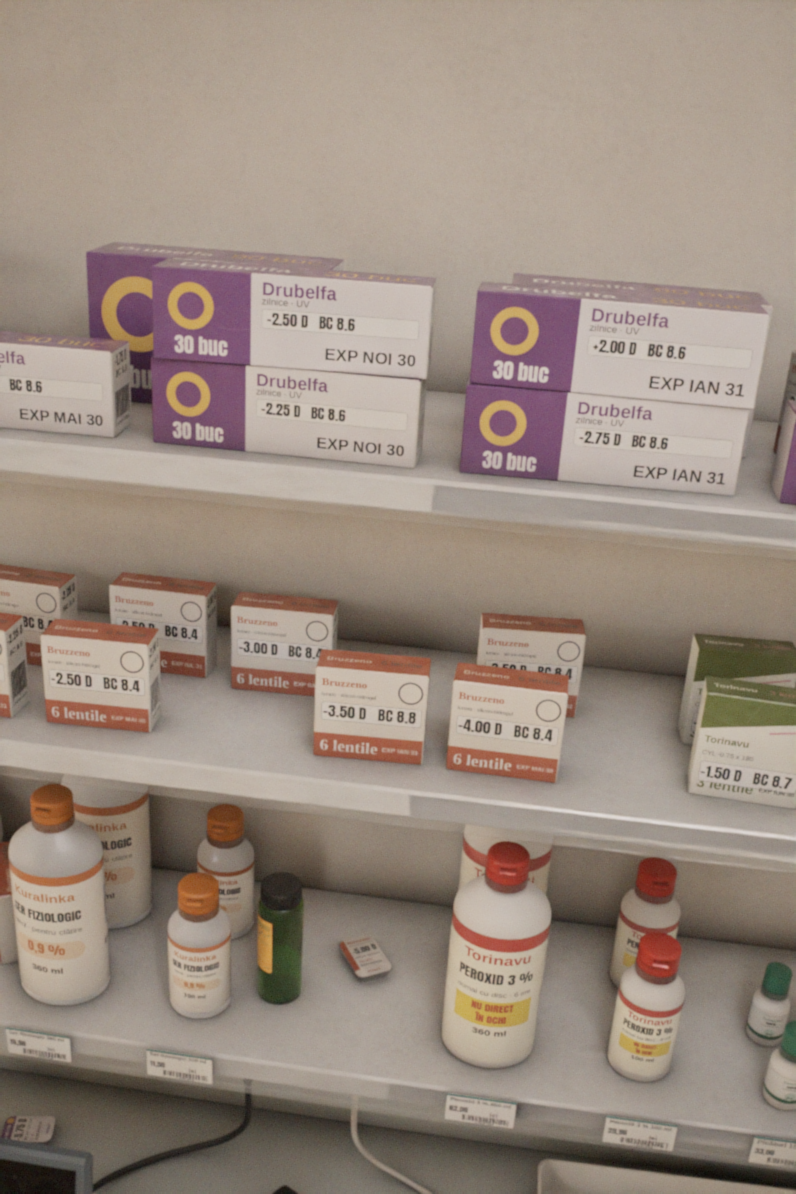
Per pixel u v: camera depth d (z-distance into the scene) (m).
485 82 0.745
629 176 0.756
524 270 0.788
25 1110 1.094
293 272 0.640
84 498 0.897
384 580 0.892
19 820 1.029
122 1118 1.093
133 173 0.796
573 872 0.974
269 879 0.861
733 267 0.770
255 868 1.015
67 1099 1.109
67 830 0.827
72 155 0.797
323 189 0.785
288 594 0.907
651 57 0.727
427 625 0.902
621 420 0.638
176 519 0.894
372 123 0.764
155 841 1.018
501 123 0.754
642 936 0.814
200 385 0.660
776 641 0.783
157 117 0.780
